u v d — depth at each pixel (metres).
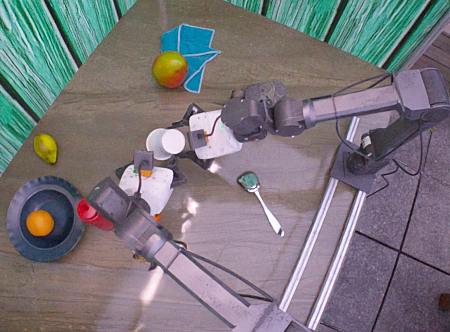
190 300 0.800
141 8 1.184
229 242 0.868
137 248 0.486
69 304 0.769
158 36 1.133
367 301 1.464
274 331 0.405
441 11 0.844
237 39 1.147
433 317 1.434
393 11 0.928
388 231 1.613
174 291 0.806
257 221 0.896
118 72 1.063
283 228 0.892
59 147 0.945
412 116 0.576
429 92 0.558
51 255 0.777
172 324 0.771
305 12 1.097
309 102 0.632
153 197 0.615
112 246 0.842
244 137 0.681
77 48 1.006
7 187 0.881
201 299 0.436
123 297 0.790
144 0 1.201
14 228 0.797
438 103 0.546
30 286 0.776
